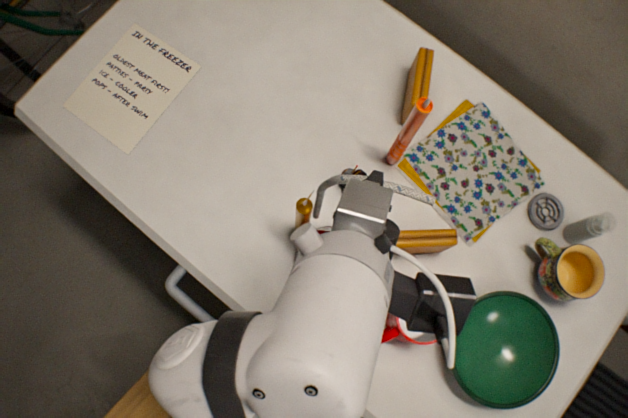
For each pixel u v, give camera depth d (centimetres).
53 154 174.6
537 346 78.0
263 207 84.5
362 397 28.5
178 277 83.8
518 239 84.2
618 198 86.1
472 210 84.7
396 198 85.3
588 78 89.9
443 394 78.8
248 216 84.2
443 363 79.8
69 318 163.0
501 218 84.9
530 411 78.3
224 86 88.9
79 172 86.4
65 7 187.2
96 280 165.8
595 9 76.4
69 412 156.6
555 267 75.7
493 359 79.5
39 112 87.4
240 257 82.8
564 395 78.9
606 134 98.3
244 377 29.5
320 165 86.2
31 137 175.8
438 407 78.3
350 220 39.0
